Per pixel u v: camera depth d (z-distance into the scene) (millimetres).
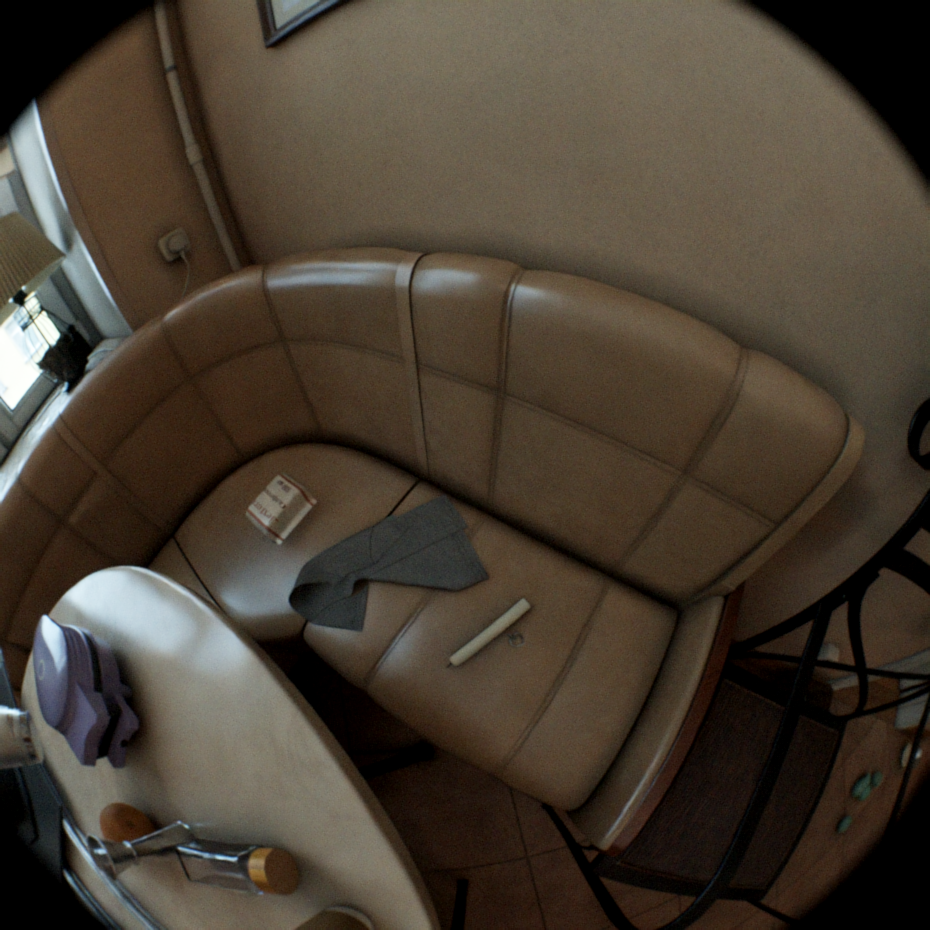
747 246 202
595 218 289
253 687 233
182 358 555
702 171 174
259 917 85
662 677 422
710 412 283
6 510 273
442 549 598
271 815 164
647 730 359
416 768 713
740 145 124
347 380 617
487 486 609
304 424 768
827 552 344
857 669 204
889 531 218
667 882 196
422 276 385
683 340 264
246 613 554
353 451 758
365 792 193
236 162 428
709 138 140
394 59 194
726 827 235
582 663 464
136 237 408
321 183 419
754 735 325
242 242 655
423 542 606
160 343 502
